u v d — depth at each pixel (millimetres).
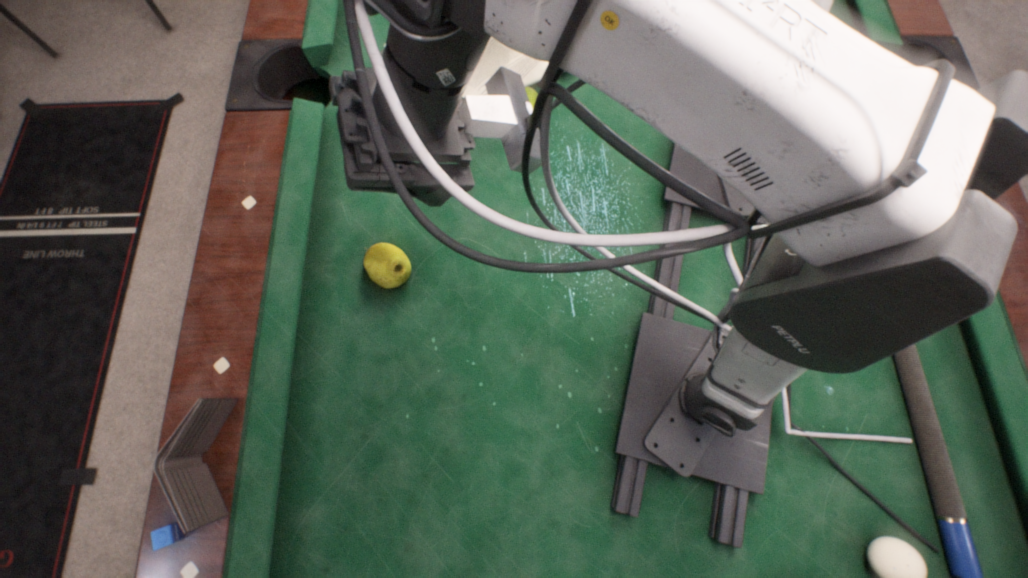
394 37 230
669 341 565
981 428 570
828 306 167
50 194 1497
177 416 524
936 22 730
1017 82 136
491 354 594
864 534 531
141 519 1200
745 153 156
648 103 166
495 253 638
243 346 551
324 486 542
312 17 716
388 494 540
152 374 1320
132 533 1189
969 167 129
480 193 667
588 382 584
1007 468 551
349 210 656
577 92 726
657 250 187
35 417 1273
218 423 511
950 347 603
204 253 588
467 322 607
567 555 522
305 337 598
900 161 126
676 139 173
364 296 616
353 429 562
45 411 1279
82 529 1189
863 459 557
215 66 1675
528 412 571
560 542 526
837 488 546
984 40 1764
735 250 643
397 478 545
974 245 119
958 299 126
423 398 575
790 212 161
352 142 279
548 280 626
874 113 129
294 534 525
